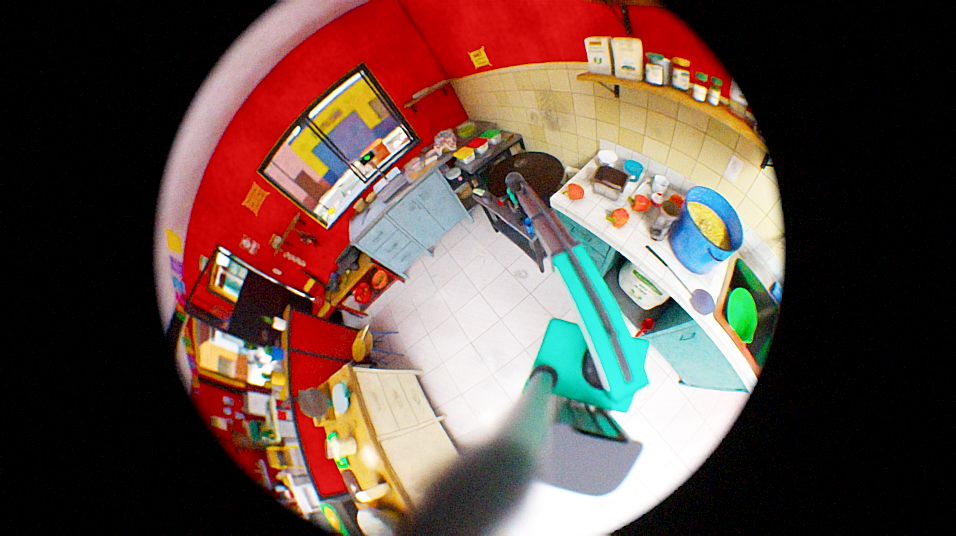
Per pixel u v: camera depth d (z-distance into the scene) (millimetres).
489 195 1399
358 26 696
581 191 760
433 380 1480
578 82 654
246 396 1760
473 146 1470
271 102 719
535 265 1657
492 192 1277
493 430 92
